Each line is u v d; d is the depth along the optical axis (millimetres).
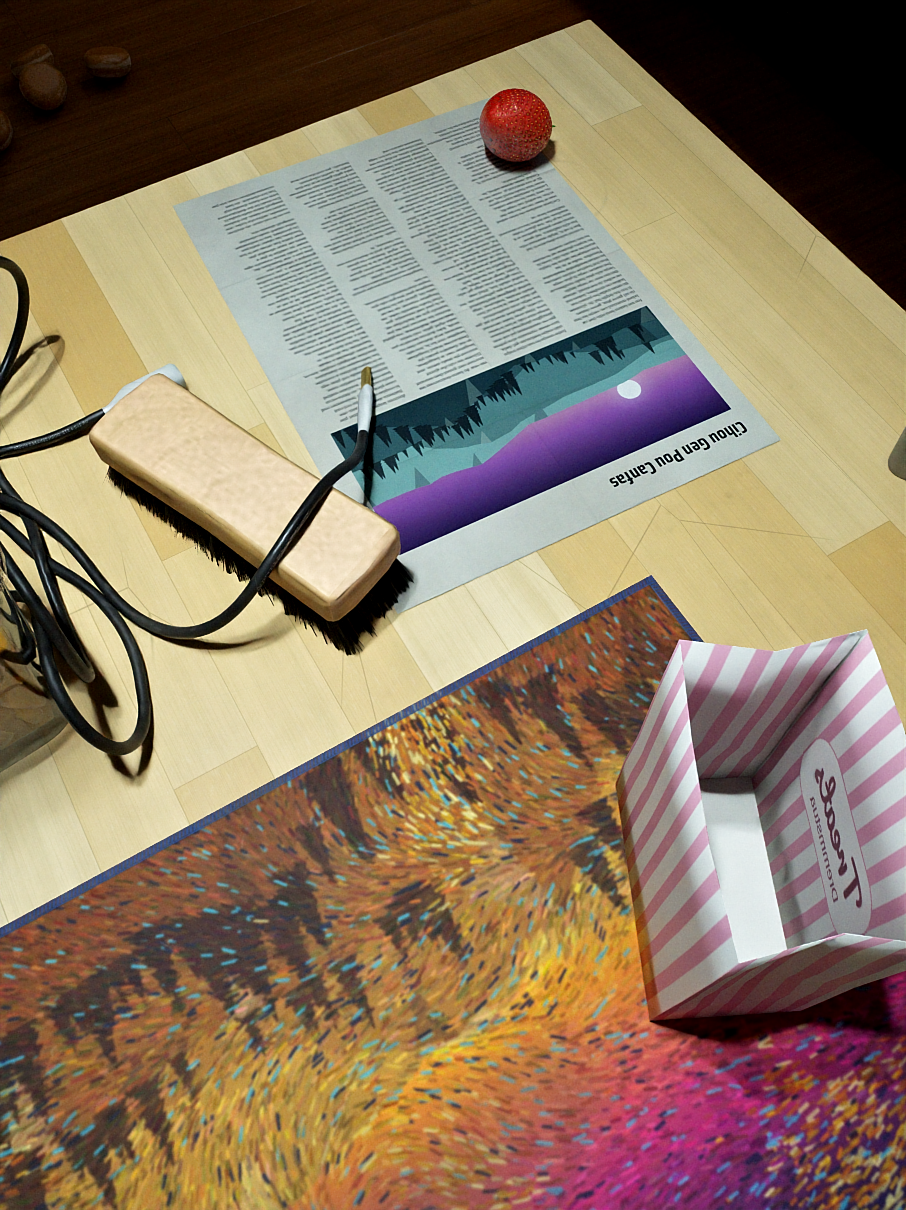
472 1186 348
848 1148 352
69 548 465
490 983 379
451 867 400
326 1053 368
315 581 414
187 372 523
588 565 467
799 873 367
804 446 498
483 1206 345
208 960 384
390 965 382
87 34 2161
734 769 405
